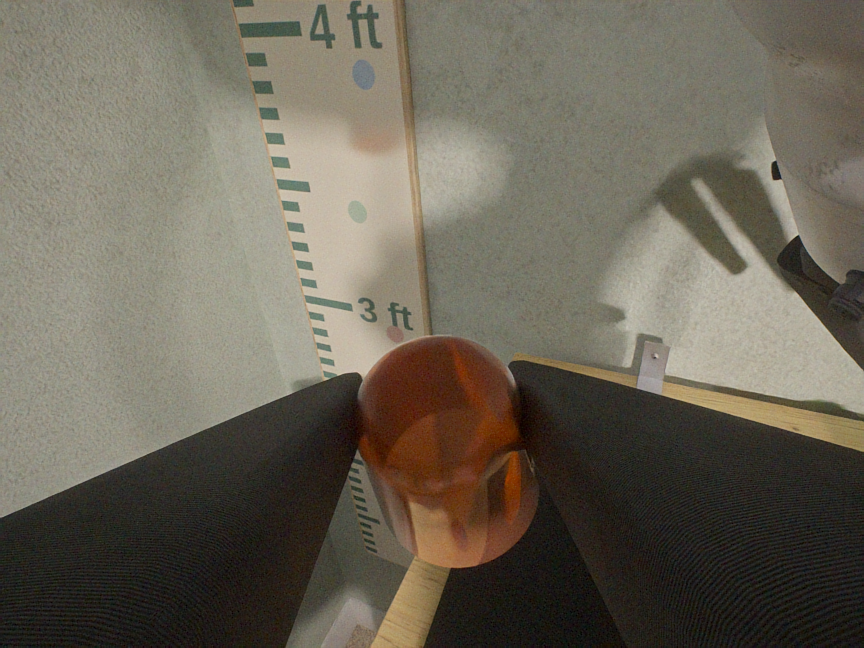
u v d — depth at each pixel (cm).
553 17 39.8
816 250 14.4
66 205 46.7
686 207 43.5
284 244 64.5
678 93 39.3
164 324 58.6
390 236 55.8
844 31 7.6
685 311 48.6
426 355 63.6
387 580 104.9
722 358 49.7
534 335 57.0
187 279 60.4
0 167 41.5
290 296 69.4
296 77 49.9
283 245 64.7
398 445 76.0
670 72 38.8
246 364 72.3
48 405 48.3
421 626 33.3
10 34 40.6
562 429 6.4
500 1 40.6
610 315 51.9
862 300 12.8
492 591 34.7
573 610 33.4
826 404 48.1
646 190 44.0
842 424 45.7
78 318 49.5
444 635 32.5
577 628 32.4
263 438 6.1
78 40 45.2
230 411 71.0
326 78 48.7
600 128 42.8
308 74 49.2
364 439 78.6
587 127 43.1
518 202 49.2
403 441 75.0
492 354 60.9
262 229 64.6
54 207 45.8
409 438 74.1
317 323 68.3
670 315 49.4
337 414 7.9
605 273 49.7
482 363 62.3
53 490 50.2
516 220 50.3
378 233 56.2
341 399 8.6
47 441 48.8
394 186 52.2
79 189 47.5
